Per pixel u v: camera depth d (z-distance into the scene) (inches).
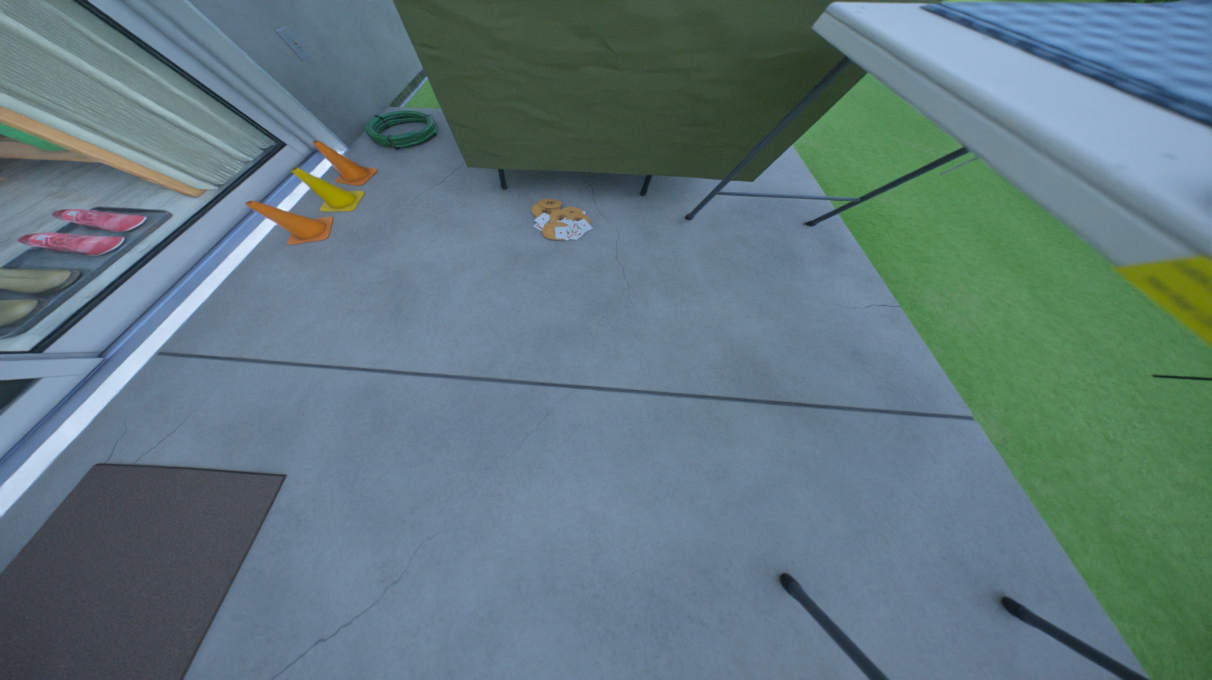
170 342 30.27
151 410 26.44
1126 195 7.03
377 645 18.36
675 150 30.62
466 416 26.07
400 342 30.20
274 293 33.76
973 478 23.31
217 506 22.20
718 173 33.18
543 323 31.42
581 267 35.85
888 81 12.86
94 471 23.52
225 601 19.49
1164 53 11.08
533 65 22.97
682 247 37.71
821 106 24.22
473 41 21.31
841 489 22.92
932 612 19.11
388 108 60.16
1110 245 7.18
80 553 20.69
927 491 22.84
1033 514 22.00
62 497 22.77
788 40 19.89
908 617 18.99
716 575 20.15
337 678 17.61
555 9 19.29
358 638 18.53
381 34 57.07
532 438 25.05
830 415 26.04
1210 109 8.48
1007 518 21.87
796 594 18.77
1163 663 19.33
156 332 30.93
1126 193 7.03
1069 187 7.86
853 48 14.74
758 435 25.13
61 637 18.42
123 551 20.75
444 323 31.46
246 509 22.09
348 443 24.87
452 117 28.09
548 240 38.49
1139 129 8.28
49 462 24.12
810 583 19.91
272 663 17.96
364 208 42.26
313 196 43.86
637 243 38.14
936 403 26.60
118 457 24.32
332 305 32.80
